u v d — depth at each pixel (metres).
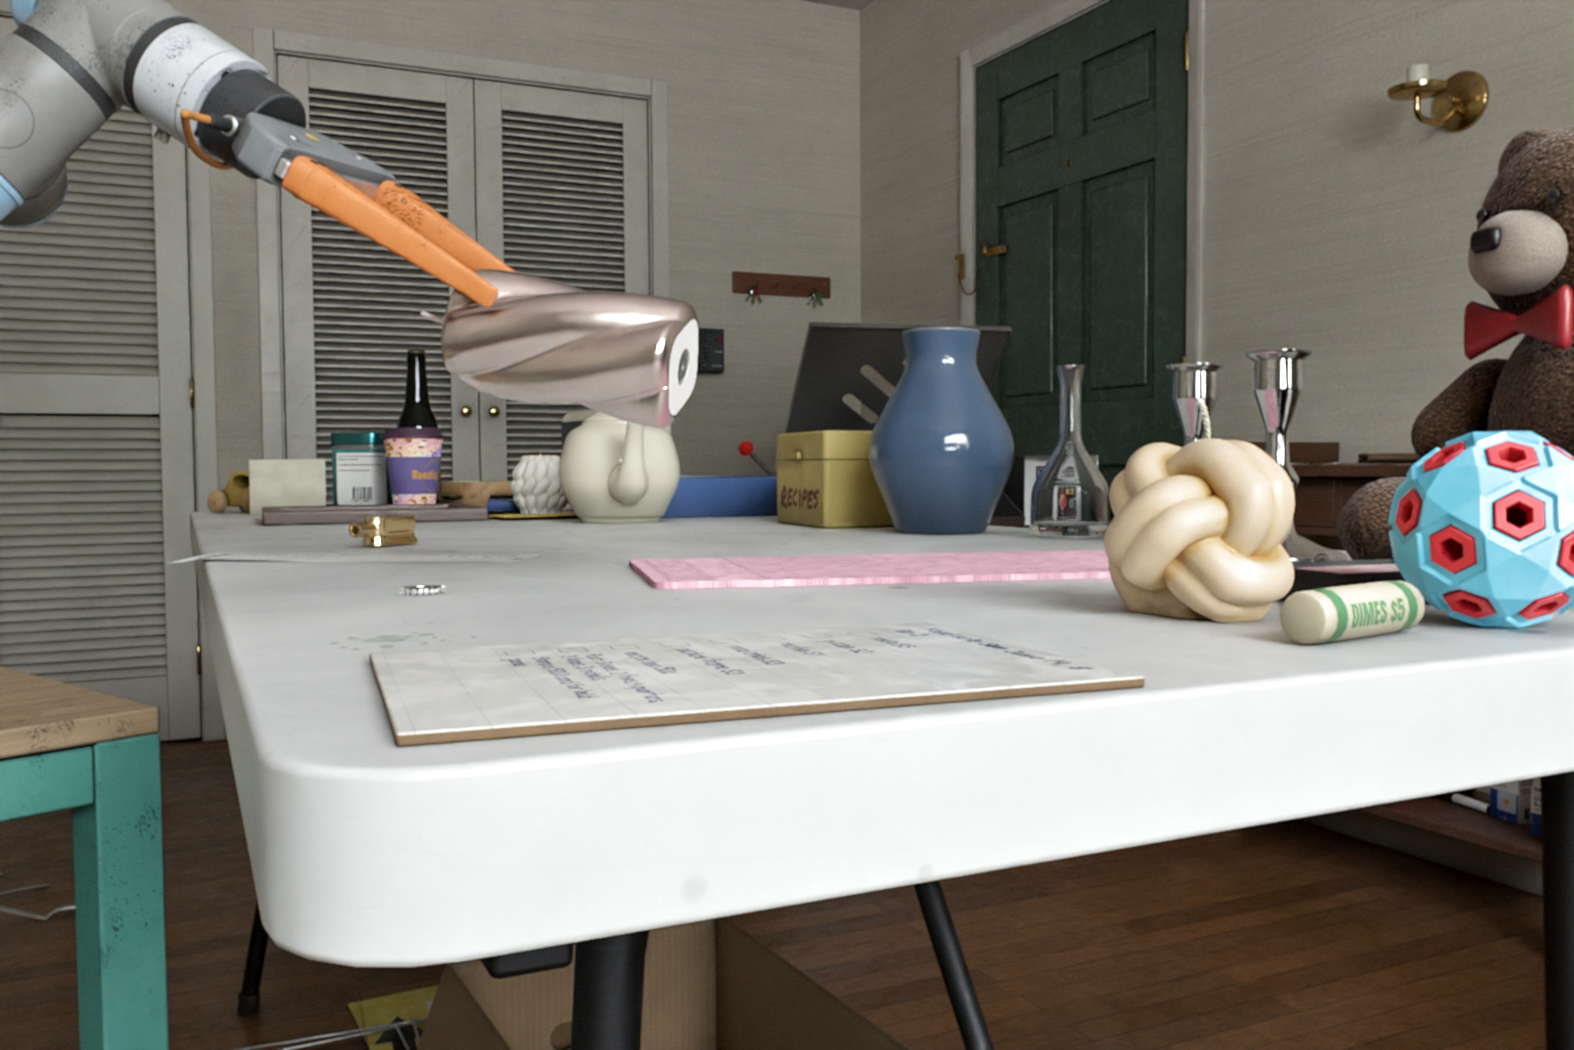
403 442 1.703
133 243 3.631
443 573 0.782
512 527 1.361
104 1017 0.749
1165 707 0.367
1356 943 2.122
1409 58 2.563
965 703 0.349
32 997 1.937
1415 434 0.714
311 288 3.826
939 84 4.124
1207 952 2.087
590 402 0.694
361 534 1.020
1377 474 2.239
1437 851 2.537
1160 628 0.504
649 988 1.393
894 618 0.542
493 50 4.030
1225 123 3.013
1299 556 0.825
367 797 0.277
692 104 4.324
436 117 3.967
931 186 4.182
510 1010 1.318
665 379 0.661
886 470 1.171
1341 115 2.715
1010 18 3.769
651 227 4.276
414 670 0.389
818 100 4.528
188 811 2.980
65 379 3.558
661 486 1.439
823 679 0.369
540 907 0.289
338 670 0.412
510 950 0.287
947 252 4.105
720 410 4.411
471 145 4.013
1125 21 3.320
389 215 0.668
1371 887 2.400
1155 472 0.535
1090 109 3.472
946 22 4.078
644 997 1.390
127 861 0.756
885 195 4.452
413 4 3.920
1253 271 2.946
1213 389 0.962
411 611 0.579
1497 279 0.632
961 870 0.339
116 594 3.638
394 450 1.709
